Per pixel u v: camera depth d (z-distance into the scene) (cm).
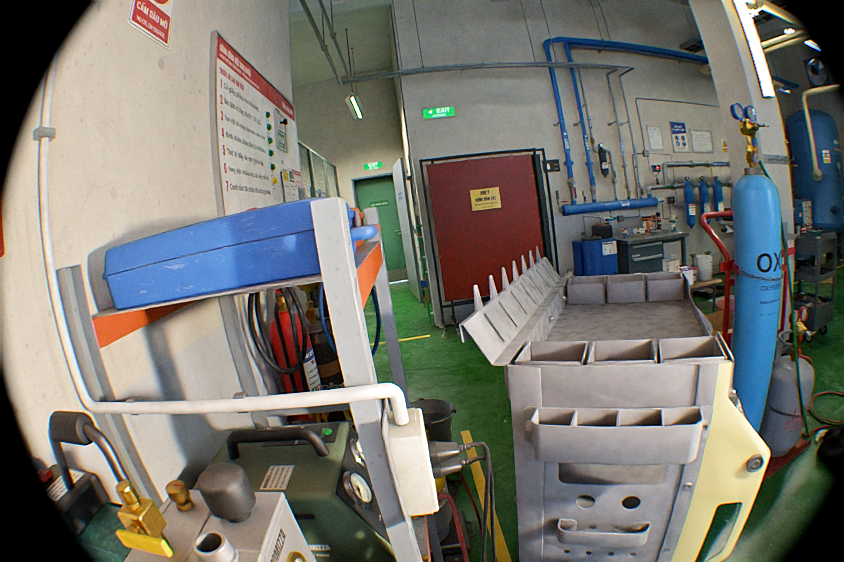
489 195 405.6
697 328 72.3
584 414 54.9
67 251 39.0
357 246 79.4
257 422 99.5
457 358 347.0
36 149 30.1
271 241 43.9
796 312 119.6
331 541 52.5
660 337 72.6
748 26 177.7
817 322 202.6
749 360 117.8
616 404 53.2
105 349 46.2
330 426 71.7
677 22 414.0
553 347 66.8
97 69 41.7
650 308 91.7
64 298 36.3
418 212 444.6
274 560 21.5
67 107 35.8
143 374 55.8
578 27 408.5
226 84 100.7
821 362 179.0
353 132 715.5
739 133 220.4
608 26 410.4
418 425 43.9
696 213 461.8
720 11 187.3
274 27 156.2
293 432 60.6
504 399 258.9
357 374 41.4
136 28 50.6
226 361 92.3
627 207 426.1
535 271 102.6
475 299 68.4
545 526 63.2
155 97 64.0
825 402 139.4
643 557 55.3
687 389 47.8
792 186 435.5
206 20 84.1
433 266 442.3
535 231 416.4
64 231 38.3
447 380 303.8
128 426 47.5
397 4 387.5
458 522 76.4
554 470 60.0
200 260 43.2
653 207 454.5
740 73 196.6
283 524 25.4
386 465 43.5
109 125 48.6
